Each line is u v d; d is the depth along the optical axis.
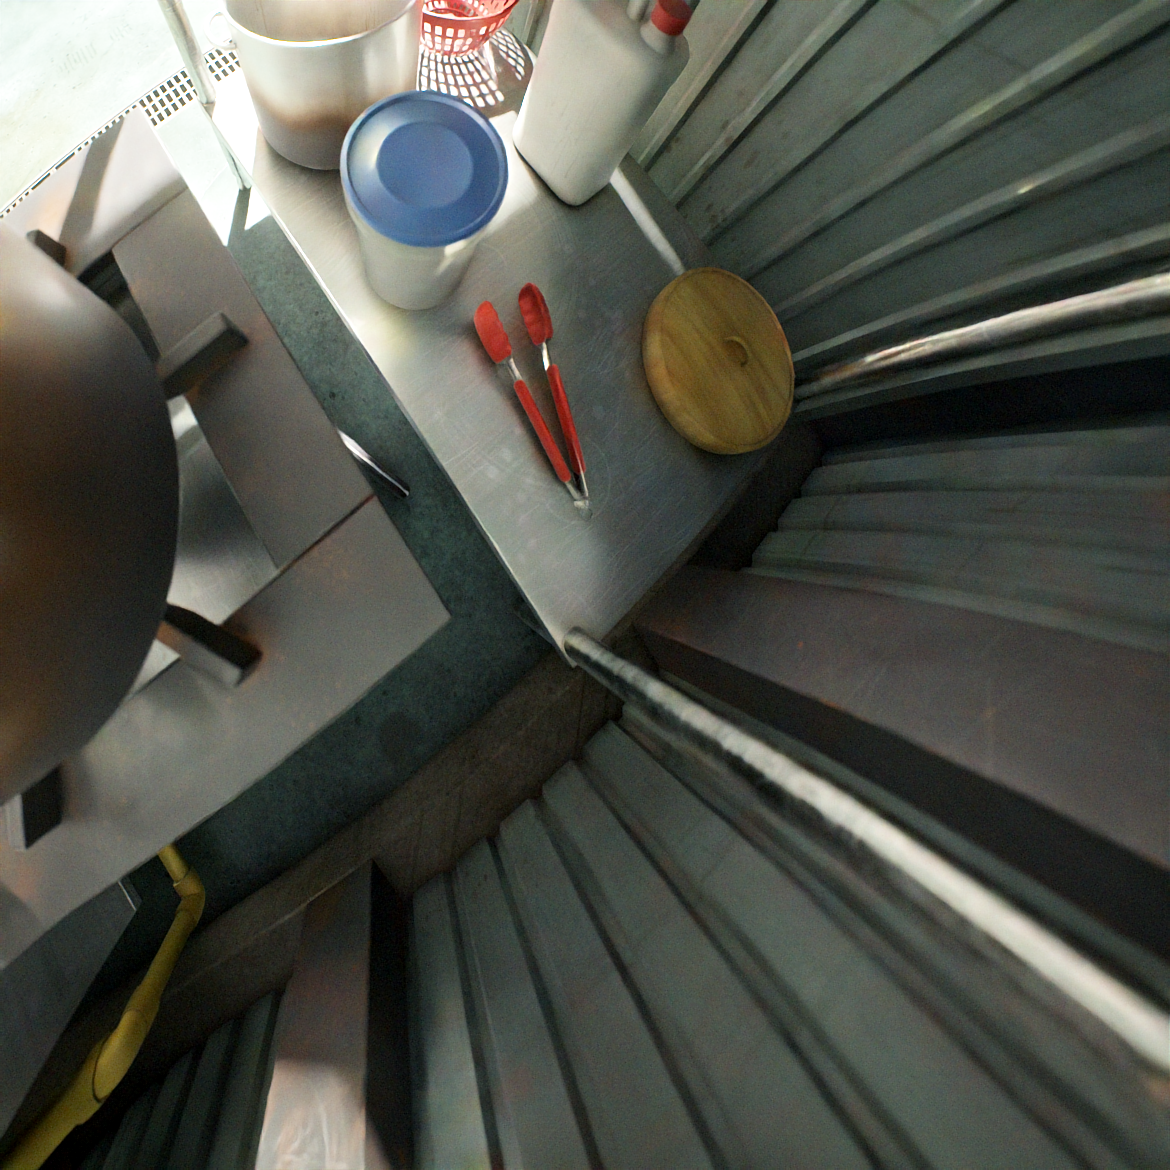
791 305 0.536
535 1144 0.238
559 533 0.512
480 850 0.519
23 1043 0.315
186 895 0.536
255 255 0.828
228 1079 0.423
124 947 0.603
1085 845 0.176
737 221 0.556
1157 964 0.186
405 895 0.523
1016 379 0.379
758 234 0.538
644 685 0.326
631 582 0.500
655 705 0.303
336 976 0.377
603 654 0.405
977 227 0.331
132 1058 0.348
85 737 0.231
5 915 0.280
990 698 0.209
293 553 0.334
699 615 0.480
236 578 0.514
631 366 0.548
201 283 0.376
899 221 0.373
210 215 0.848
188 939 0.596
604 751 0.518
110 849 0.292
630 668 0.357
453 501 0.738
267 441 0.350
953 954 0.124
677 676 0.528
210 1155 0.362
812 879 0.254
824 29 0.342
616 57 0.383
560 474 0.505
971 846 0.220
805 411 0.595
